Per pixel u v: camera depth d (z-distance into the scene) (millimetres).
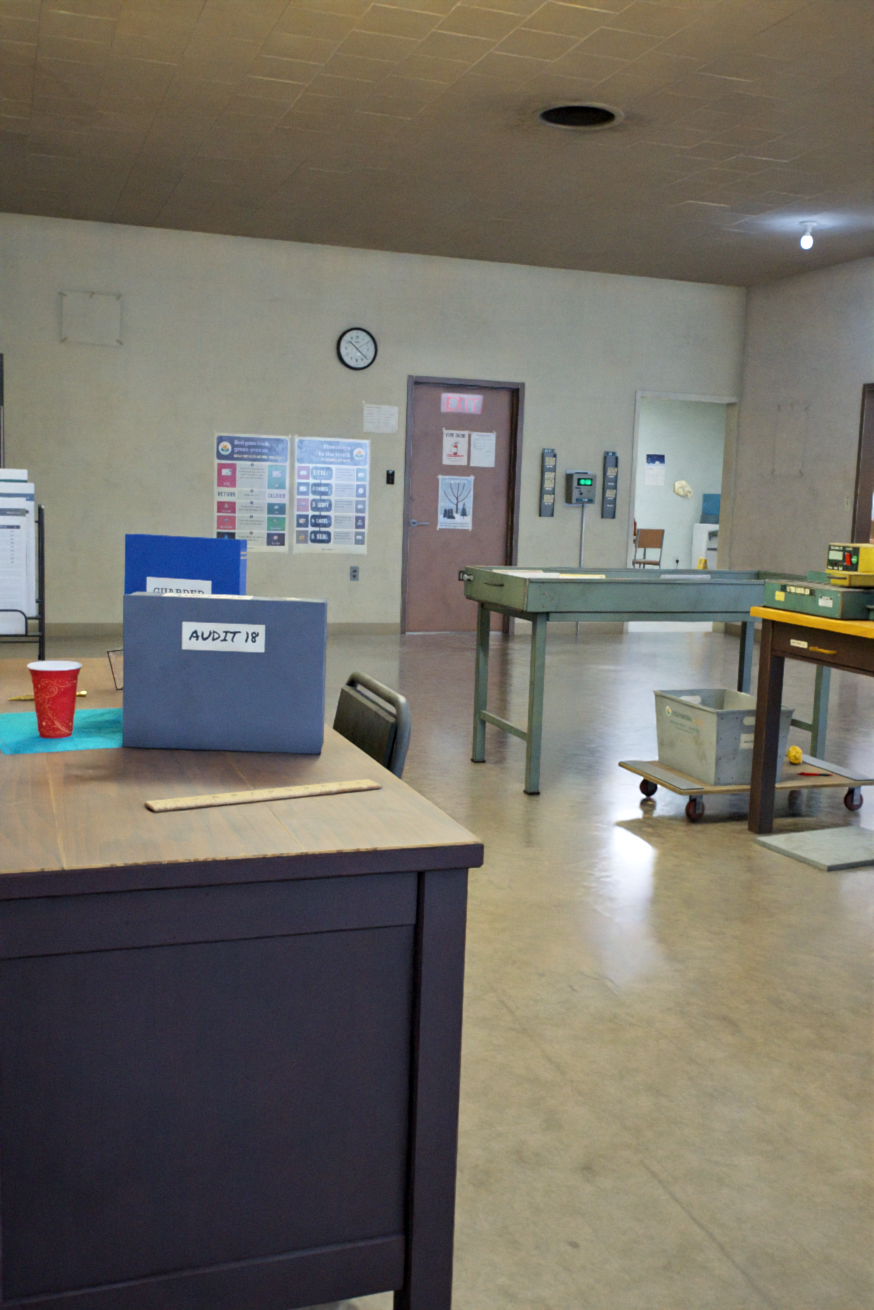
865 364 9486
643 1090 2516
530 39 5190
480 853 1431
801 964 3237
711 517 15558
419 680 7882
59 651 8630
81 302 9199
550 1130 2344
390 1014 1456
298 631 1838
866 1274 1938
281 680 1848
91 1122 1357
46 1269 1362
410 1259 1492
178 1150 1393
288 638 1839
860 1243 2019
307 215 8693
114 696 2307
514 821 4555
